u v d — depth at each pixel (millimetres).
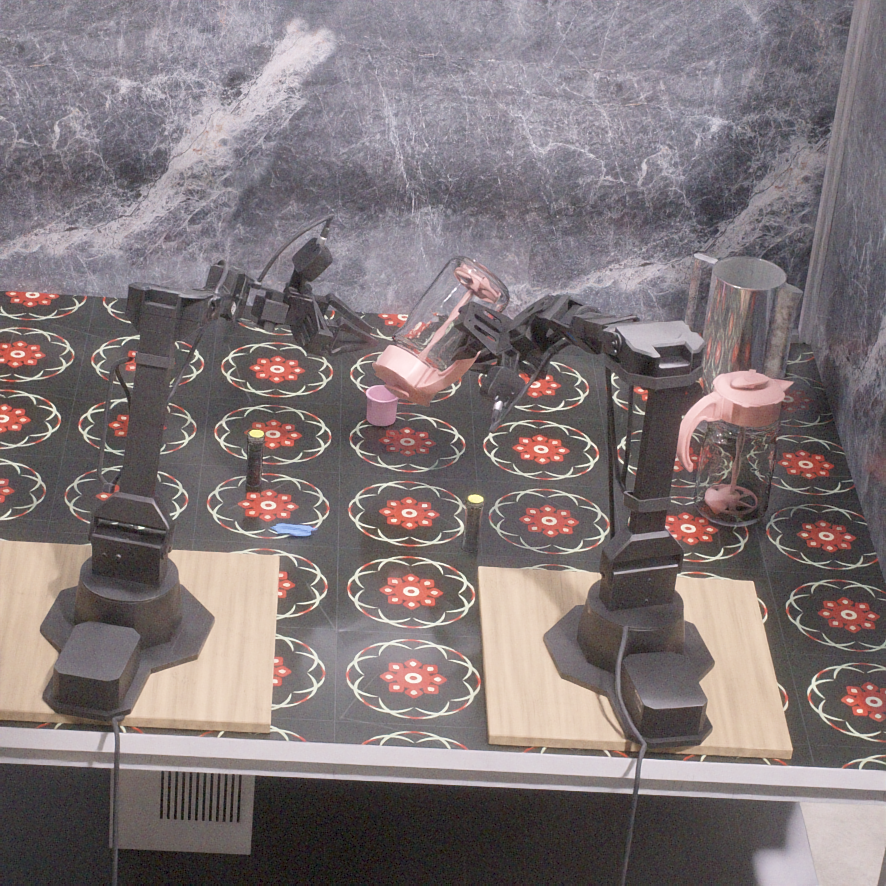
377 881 3675
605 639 3193
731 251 4018
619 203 3971
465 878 3696
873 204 3694
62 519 3462
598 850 3775
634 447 3755
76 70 3838
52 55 3825
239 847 3694
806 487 3695
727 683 3225
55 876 3628
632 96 3881
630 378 3051
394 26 3815
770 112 3900
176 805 3652
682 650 3248
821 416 3882
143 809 3655
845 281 3851
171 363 3119
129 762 3100
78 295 4030
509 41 3831
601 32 3827
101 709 3056
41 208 3952
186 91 3860
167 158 3915
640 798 3891
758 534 3572
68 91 3855
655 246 4010
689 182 3956
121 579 3173
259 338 3954
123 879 3635
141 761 3099
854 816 4262
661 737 3099
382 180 3942
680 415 3083
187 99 3866
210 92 3861
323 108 3879
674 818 3855
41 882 3615
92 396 3757
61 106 3867
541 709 3146
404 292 4041
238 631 3238
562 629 3284
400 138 3907
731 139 3921
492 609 3327
